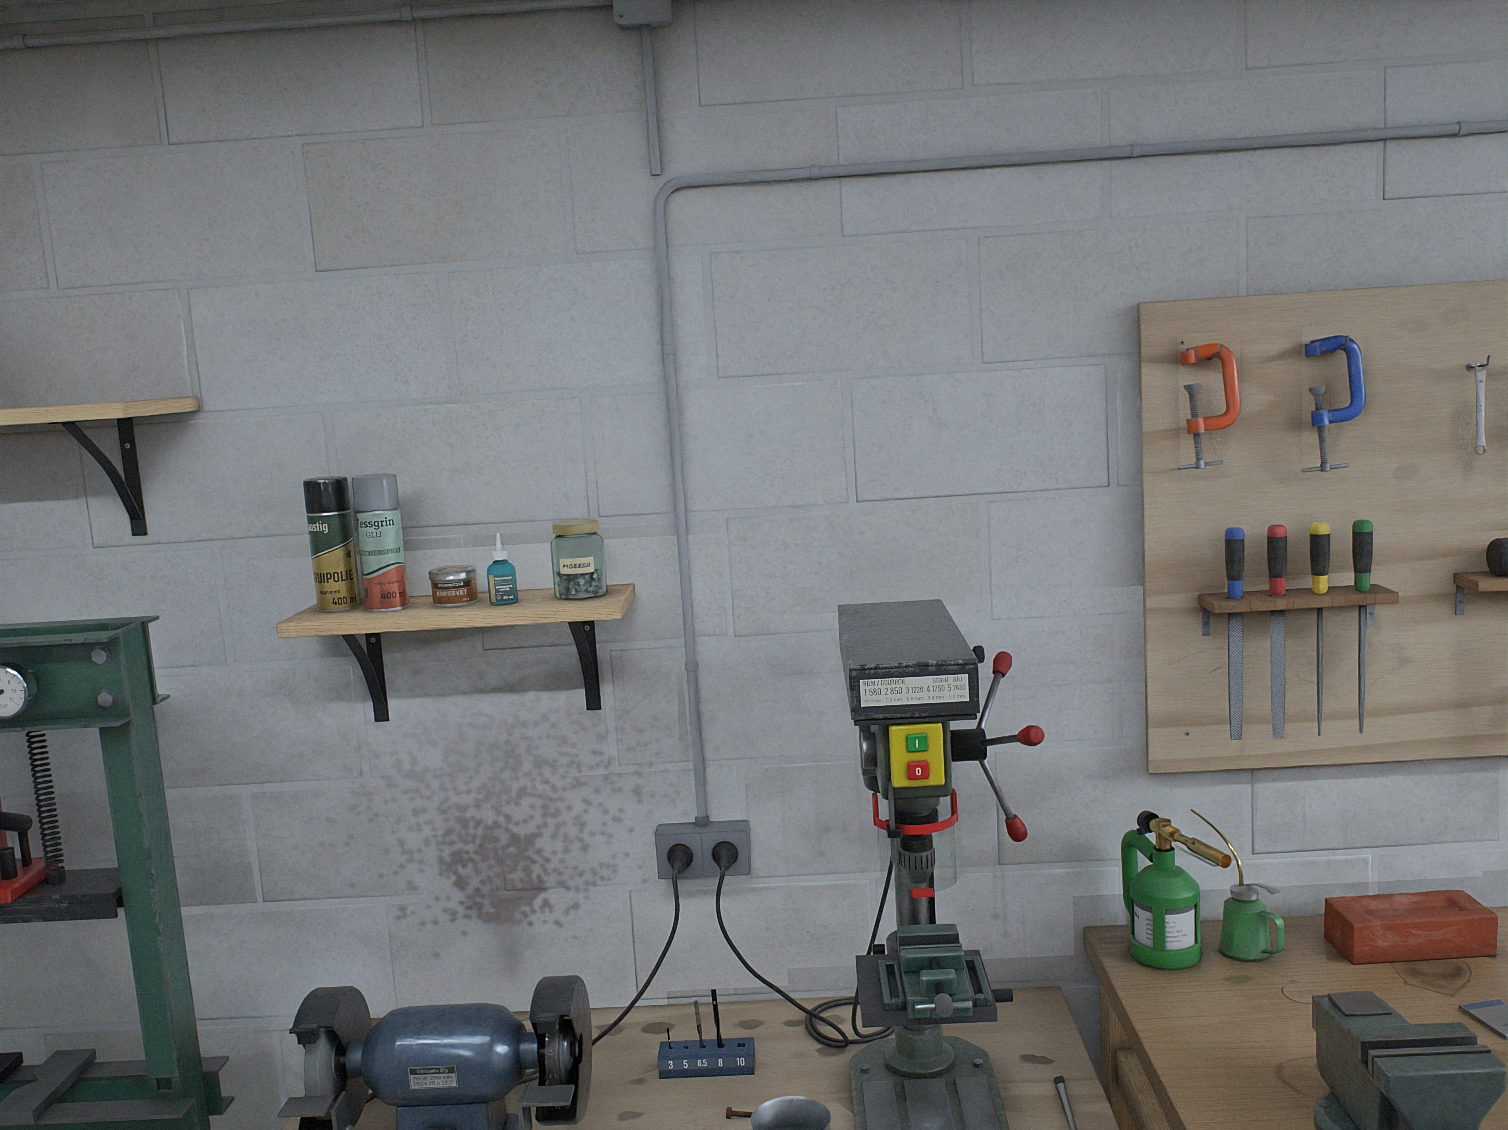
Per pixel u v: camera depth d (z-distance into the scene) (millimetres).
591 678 2102
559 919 2190
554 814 2162
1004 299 2018
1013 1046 2000
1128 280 2009
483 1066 1734
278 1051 2239
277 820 2176
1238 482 2011
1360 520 1966
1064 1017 2076
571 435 2067
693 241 2017
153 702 1872
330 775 2161
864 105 1981
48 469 2096
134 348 2062
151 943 1854
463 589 1989
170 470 2090
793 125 1988
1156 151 1962
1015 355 2030
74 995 2232
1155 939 1995
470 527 2094
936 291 2020
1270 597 1976
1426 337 1971
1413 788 2118
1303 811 2128
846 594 2094
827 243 2014
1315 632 2043
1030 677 2107
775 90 1980
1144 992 1932
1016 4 1954
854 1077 1886
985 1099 1800
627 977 2203
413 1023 1765
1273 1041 1778
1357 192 1982
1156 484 2014
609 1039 2097
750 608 2101
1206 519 2020
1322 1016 1626
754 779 2144
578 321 2040
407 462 2079
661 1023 2137
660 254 2002
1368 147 1972
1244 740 2071
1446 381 1980
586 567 1968
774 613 2101
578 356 2048
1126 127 1976
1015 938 2174
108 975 2225
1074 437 2047
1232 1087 1677
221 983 2222
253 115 2004
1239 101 1967
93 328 2059
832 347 2036
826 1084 1928
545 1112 1787
